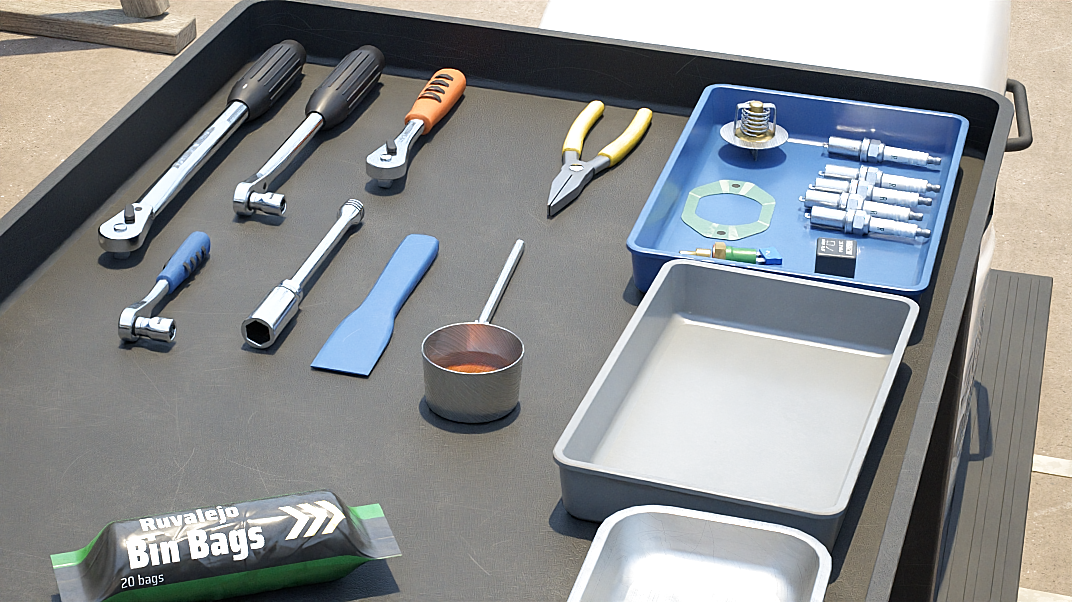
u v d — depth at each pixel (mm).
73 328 1581
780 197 1778
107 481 1418
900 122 1845
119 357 1549
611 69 1923
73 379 1522
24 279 1631
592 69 1928
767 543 1324
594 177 1809
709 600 1304
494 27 1936
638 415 1494
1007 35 2733
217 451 1451
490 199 1771
